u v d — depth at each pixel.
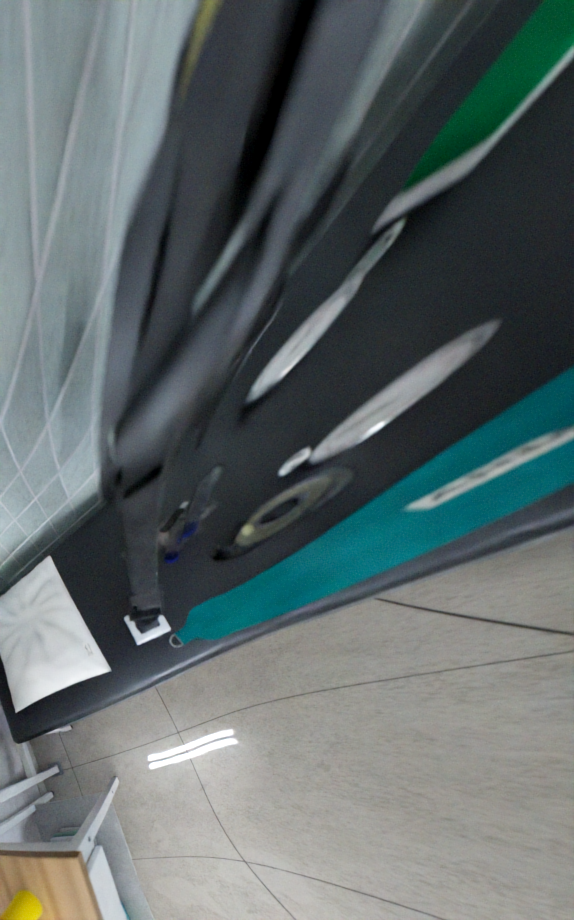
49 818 0.933
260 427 0.352
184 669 0.414
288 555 0.309
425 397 0.289
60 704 0.625
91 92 0.312
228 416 0.377
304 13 0.142
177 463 0.413
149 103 0.327
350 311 0.332
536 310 0.277
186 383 0.151
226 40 0.132
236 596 0.335
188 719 0.760
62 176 0.296
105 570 0.533
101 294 0.337
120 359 0.154
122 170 0.335
